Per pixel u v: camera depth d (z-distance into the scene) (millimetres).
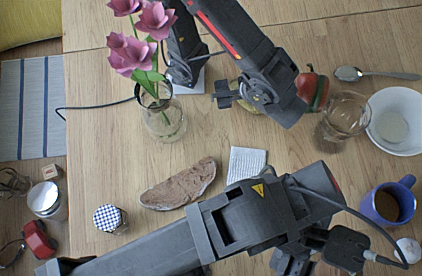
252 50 673
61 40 1393
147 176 956
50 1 1325
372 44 1034
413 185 932
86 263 476
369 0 1070
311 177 481
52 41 1393
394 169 944
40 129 1299
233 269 892
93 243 916
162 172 957
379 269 884
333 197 470
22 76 1353
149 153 971
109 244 915
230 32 649
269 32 1052
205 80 1020
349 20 1055
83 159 972
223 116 992
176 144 975
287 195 478
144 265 454
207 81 1019
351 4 1068
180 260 445
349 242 516
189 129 985
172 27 726
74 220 932
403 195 864
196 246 440
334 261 511
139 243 460
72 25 1075
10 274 1183
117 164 966
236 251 437
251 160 954
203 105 1001
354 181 939
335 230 522
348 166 949
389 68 1015
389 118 966
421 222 909
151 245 456
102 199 944
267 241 434
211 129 983
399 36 1038
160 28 588
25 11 1315
